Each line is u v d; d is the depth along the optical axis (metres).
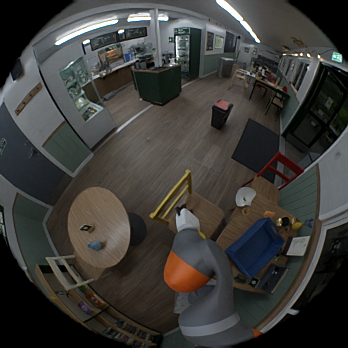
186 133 2.093
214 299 0.111
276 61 4.535
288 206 0.917
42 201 0.999
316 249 0.247
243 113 2.478
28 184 0.694
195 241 0.272
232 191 1.524
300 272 0.208
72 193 1.466
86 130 1.626
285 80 2.599
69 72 2.471
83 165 1.738
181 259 0.211
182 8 1.018
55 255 0.700
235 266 0.498
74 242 0.526
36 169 0.836
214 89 3.121
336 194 0.286
